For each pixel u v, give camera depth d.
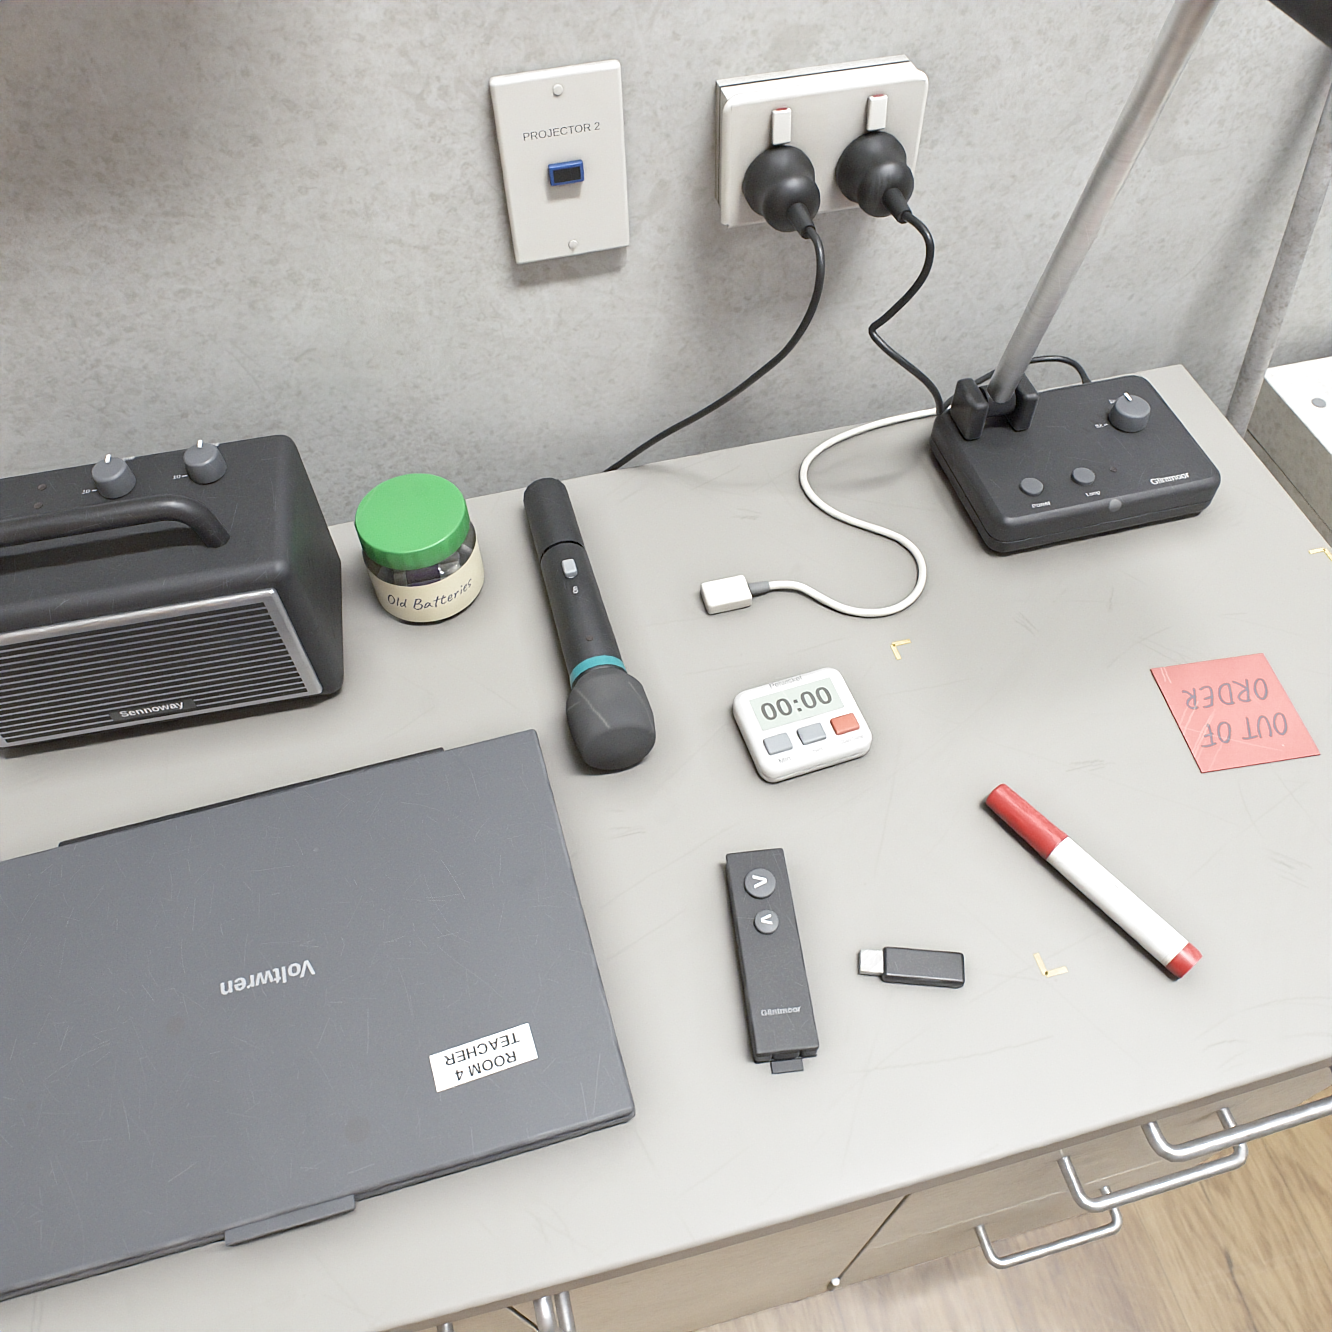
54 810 0.642
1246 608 0.710
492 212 0.652
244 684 0.645
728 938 0.587
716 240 0.705
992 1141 0.522
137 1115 0.519
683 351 0.769
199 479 0.619
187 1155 0.508
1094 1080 0.538
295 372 0.705
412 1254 0.499
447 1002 0.549
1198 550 0.741
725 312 0.751
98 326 0.645
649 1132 0.529
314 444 0.754
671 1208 0.509
